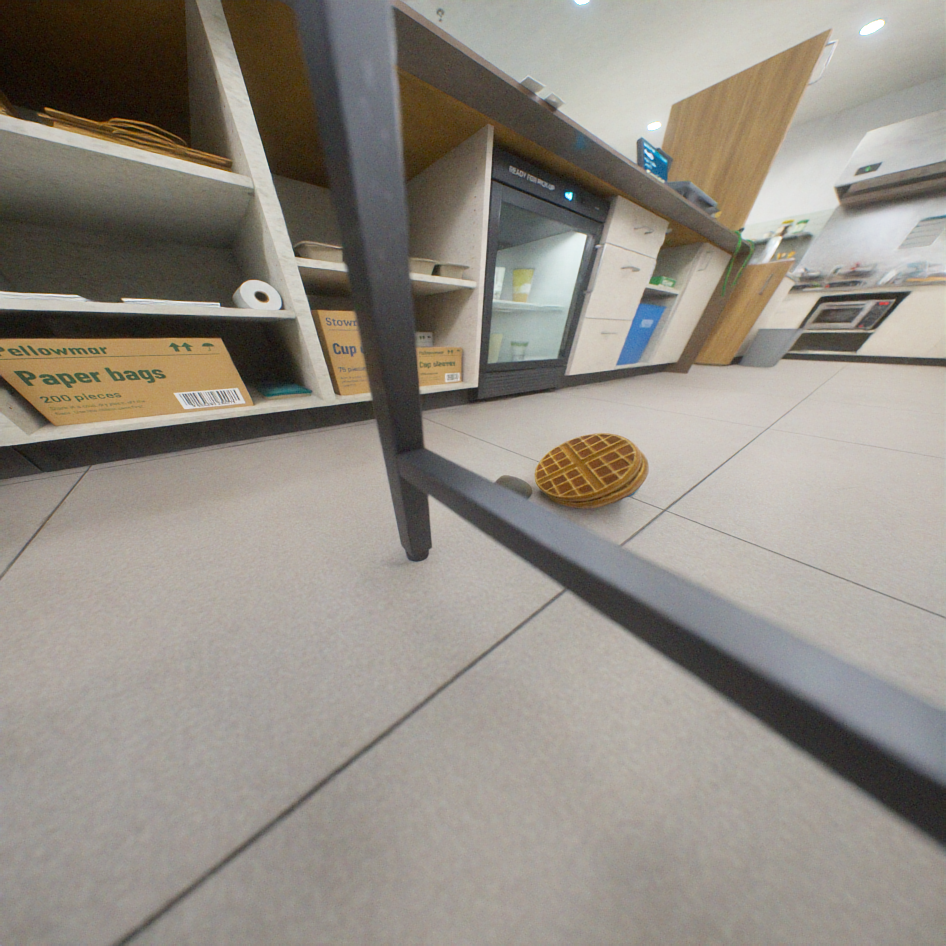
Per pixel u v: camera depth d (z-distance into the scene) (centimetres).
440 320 106.1
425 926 13.9
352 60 11.6
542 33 215.8
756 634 9.8
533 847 16.0
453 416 99.2
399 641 26.7
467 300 92.0
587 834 16.5
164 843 16.1
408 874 15.2
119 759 19.2
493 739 20.3
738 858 15.7
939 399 130.7
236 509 46.4
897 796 7.3
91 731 20.6
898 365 281.6
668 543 39.4
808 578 33.9
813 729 8.1
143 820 16.8
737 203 160.2
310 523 43.1
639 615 11.3
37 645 26.2
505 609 29.9
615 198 98.7
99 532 40.9
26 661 24.9
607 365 155.6
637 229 112.0
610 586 11.8
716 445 74.6
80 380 54.1
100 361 54.2
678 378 188.9
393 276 16.7
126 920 14.0
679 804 17.5
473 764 19.1
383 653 25.7
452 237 86.3
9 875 15.1
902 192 281.8
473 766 19.0
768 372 222.3
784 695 8.4
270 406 71.8
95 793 17.8
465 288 89.6
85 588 32.0
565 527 15.1
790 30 212.6
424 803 17.5
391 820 16.9
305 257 65.4
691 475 58.6
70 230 72.4
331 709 21.8
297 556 36.8
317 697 22.6
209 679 23.7
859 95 269.6
